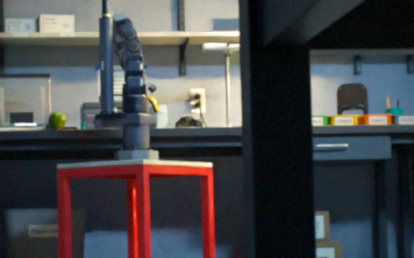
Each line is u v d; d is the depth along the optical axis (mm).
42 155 5306
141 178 4154
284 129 936
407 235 5478
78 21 5456
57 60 5429
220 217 5465
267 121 935
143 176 4150
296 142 936
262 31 933
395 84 5623
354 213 5547
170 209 5439
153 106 4889
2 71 5370
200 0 5536
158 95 5475
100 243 5386
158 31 5499
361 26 961
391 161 5590
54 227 4875
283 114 937
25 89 5399
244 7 956
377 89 5609
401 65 5634
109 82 4473
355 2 746
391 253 5553
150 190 5434
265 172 931
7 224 4854
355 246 5534
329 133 4852
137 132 4415
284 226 930
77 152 5326
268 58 939
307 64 943
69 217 4340
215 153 5405
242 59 970
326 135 4853
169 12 5513
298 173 934
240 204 5482
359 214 5549
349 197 5550
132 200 4701
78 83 5432
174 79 5490
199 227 5449
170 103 5479
